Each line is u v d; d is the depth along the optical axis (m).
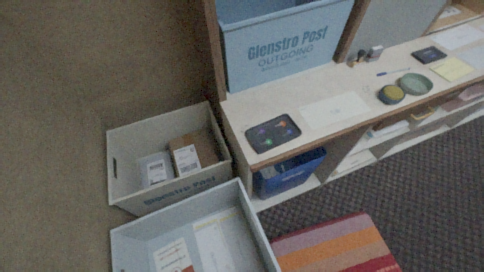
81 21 0.689
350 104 0.782
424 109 0.893
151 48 0.843
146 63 0.884
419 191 1.458
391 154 1.522
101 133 0.959
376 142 1.152
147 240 0.935
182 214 0.851
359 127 0.729
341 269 1.054
